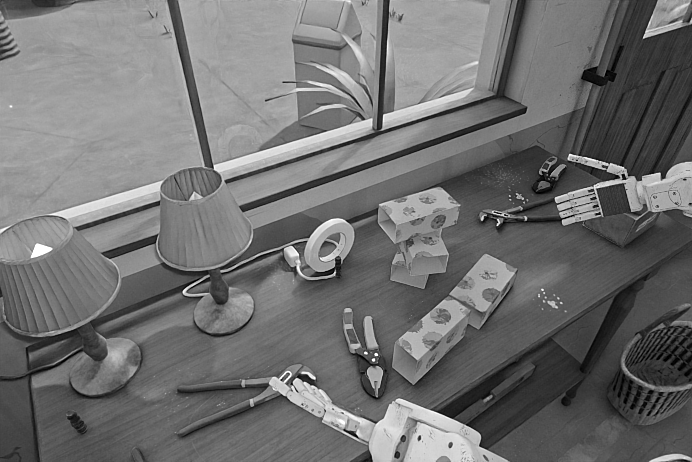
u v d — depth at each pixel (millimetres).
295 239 1243
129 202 1034
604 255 1130
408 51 4634
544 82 1453
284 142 3257
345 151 1223
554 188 1345
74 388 848
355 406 831
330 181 1152
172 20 860
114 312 994
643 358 1790
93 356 839
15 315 687
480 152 1475
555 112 1580
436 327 866
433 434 531
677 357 1777
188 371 885
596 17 1412
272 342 936
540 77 1427
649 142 2160
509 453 1617
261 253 1127
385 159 1215
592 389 1805
